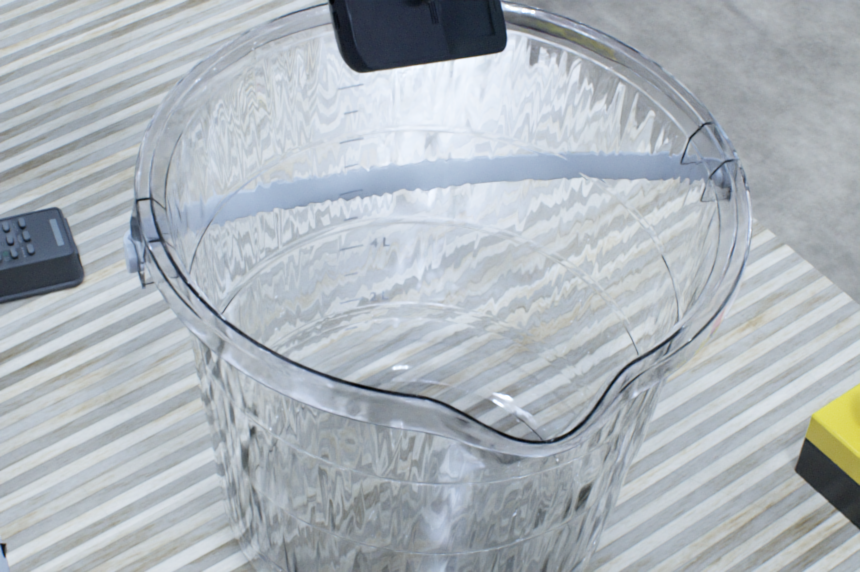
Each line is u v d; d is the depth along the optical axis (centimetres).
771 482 119.2
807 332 128.7
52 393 120.6
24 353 122.8
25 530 112.8
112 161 136.2
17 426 118.4
